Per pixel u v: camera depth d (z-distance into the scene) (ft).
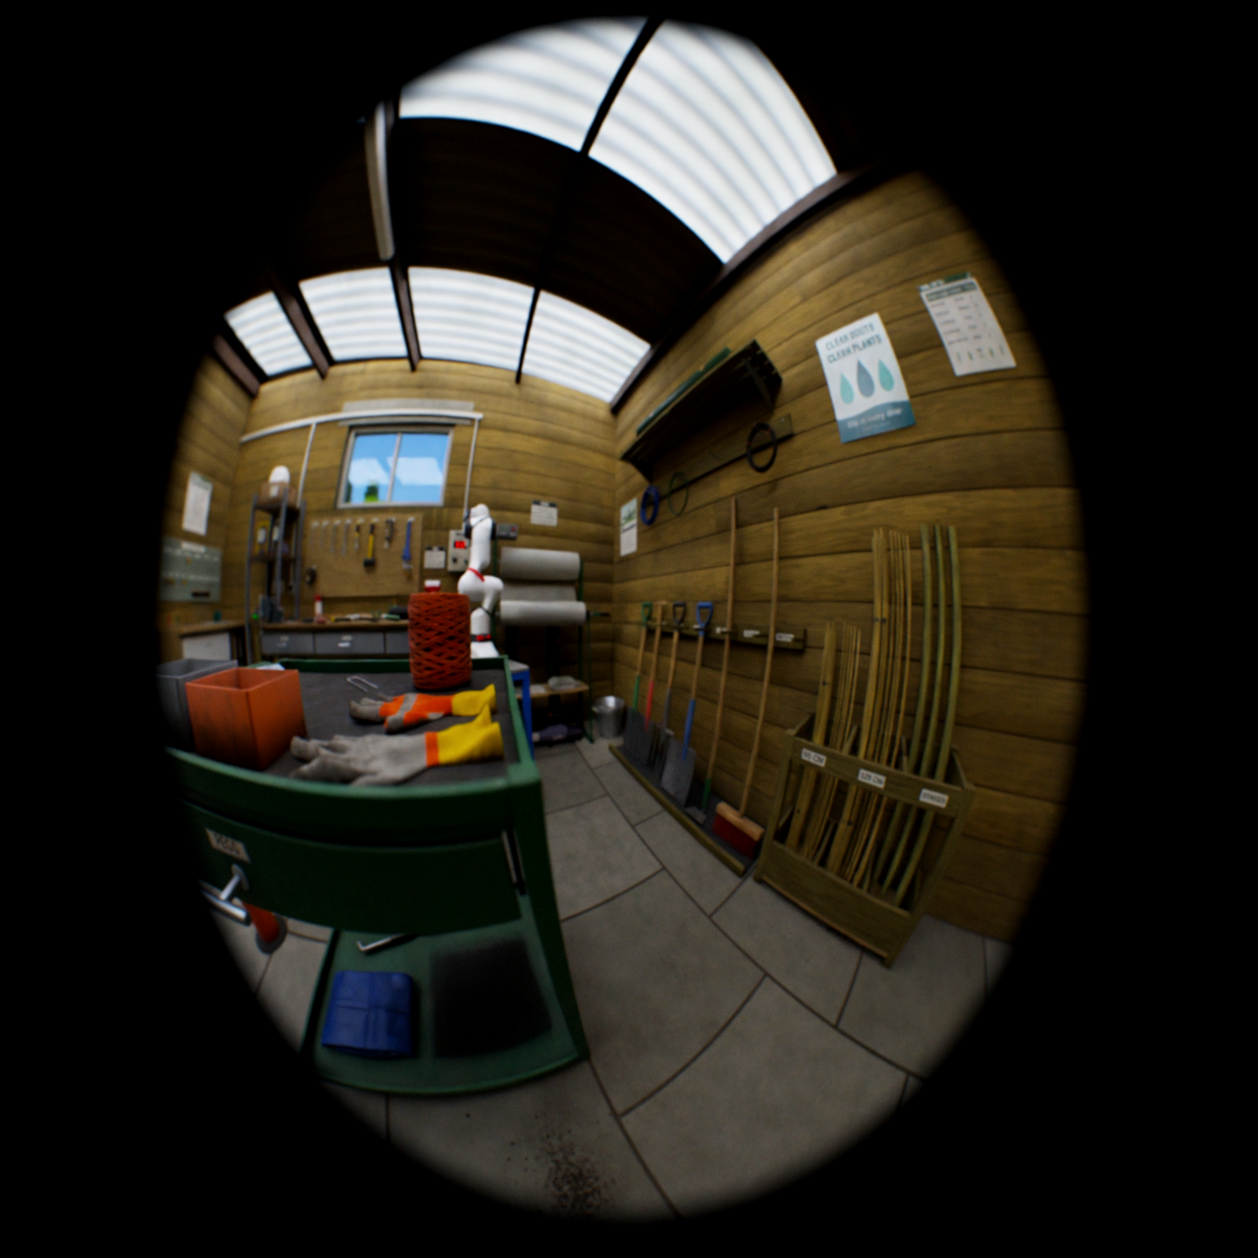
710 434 4.520
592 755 6.151
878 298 1.047
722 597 4.524
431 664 1.270
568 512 7.640
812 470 2.760
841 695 2.412
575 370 6.733
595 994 1.367
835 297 1.620
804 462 2.855
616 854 3.263
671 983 1.463
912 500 1.517
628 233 2.747
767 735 3.588
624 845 3.443
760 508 3.673
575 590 7.906
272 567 2.305
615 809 4.278
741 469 3.941
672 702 5.860
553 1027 0.847
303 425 2.371
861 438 1.994
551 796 4.488
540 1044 0.698
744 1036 0.797
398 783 0.501
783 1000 0.968
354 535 4.072
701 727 4.994
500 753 0.778
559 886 2.626
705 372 3.395
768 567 3.617
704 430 4.656
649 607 6.365
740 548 4.106
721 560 4.514
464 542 5.714
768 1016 0.887
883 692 1.974
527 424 6.678
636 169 1.418
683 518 5.429
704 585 4.937
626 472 7.723
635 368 6.521
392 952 0.820
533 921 1.754
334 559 3.736
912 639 1.646
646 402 6.558
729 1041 0.799
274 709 0.282
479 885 0.471
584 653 8.160
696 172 1.346
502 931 1.555
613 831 3.736
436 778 0.595
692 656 5.271
